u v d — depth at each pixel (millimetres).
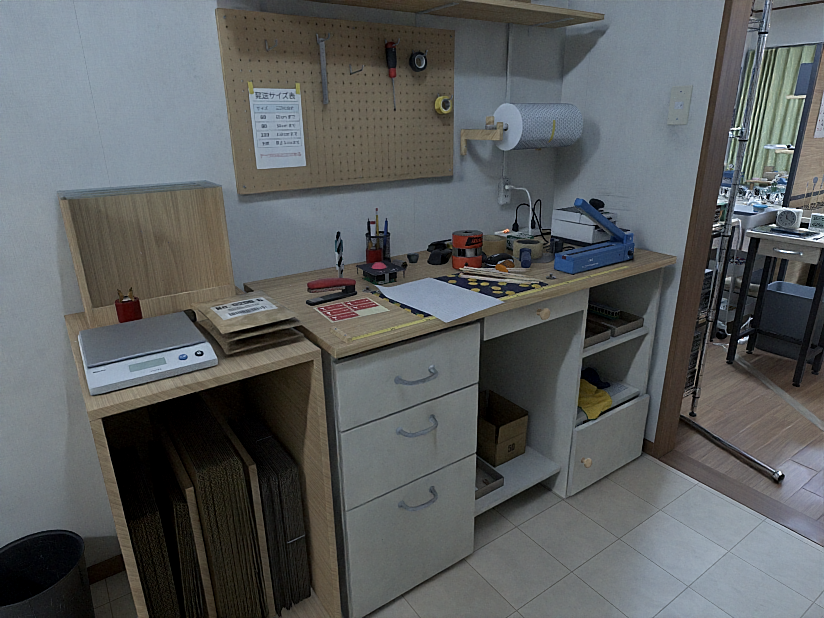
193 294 1355
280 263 1645
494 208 2091
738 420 2360
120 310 1202
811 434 2250
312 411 1196
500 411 2017
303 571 1423
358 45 1572
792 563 1609
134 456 1345
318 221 1680
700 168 1740
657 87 1811
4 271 1258
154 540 1170
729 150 6839
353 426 1234
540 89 2060
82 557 1324
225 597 1242
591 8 1951
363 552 1363
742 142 2003
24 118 1203
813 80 2810
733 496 1890
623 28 1867
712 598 1497
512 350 1962
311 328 1239
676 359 1969
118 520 979
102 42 1247
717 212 2100
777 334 2870
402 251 1895
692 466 2054
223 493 1166
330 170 1628
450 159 1873
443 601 1500
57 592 1254
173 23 1317
